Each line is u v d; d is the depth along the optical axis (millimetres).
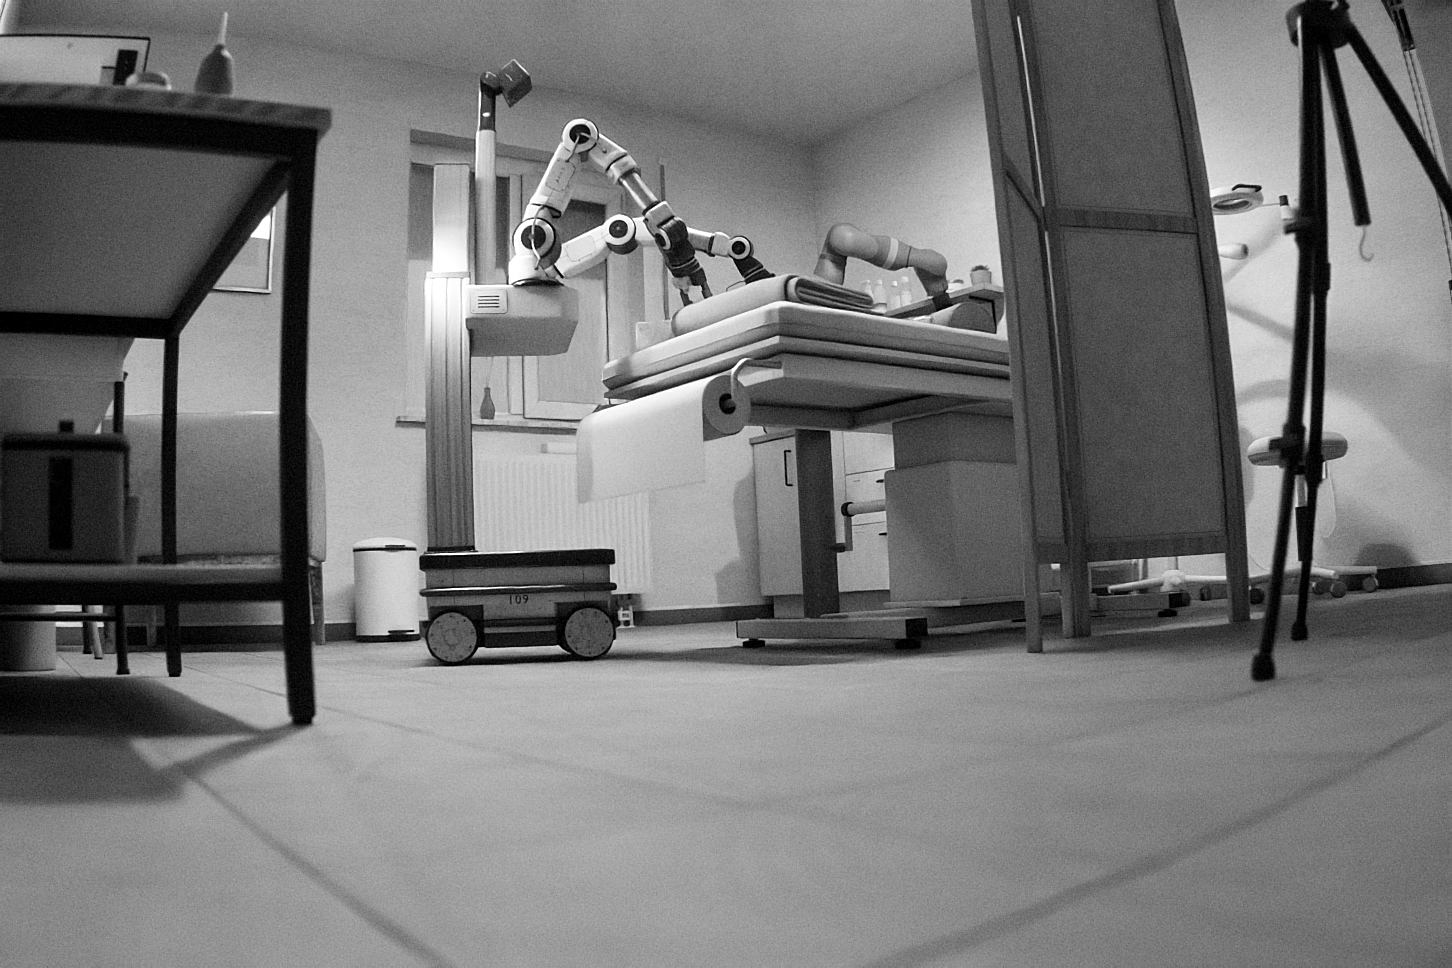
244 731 1198
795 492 5442
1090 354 2531
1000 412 2906
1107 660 1741
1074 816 632
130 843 585
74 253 1682
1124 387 2537
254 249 4293
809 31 4784
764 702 1438
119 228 1603
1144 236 2583
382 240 4649
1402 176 3524
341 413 4482
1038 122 2558
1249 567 4082
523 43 4729
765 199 5938
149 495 3155
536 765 953
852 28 4764
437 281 2640
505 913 486
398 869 568
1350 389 3743
